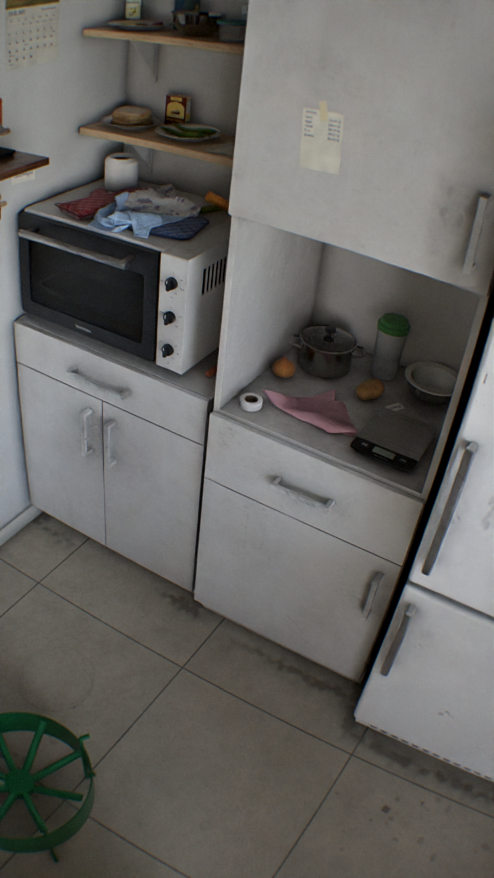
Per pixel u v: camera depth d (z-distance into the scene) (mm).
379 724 2023
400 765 2030
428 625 1733
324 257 2180
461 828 1849
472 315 2017
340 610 2055
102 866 1699
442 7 1152
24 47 1802
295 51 1345
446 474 1507
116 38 1906
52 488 2565
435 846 1802
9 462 2515
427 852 1786
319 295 2254
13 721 1914
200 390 2015
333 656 2171
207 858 1752
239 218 1643
